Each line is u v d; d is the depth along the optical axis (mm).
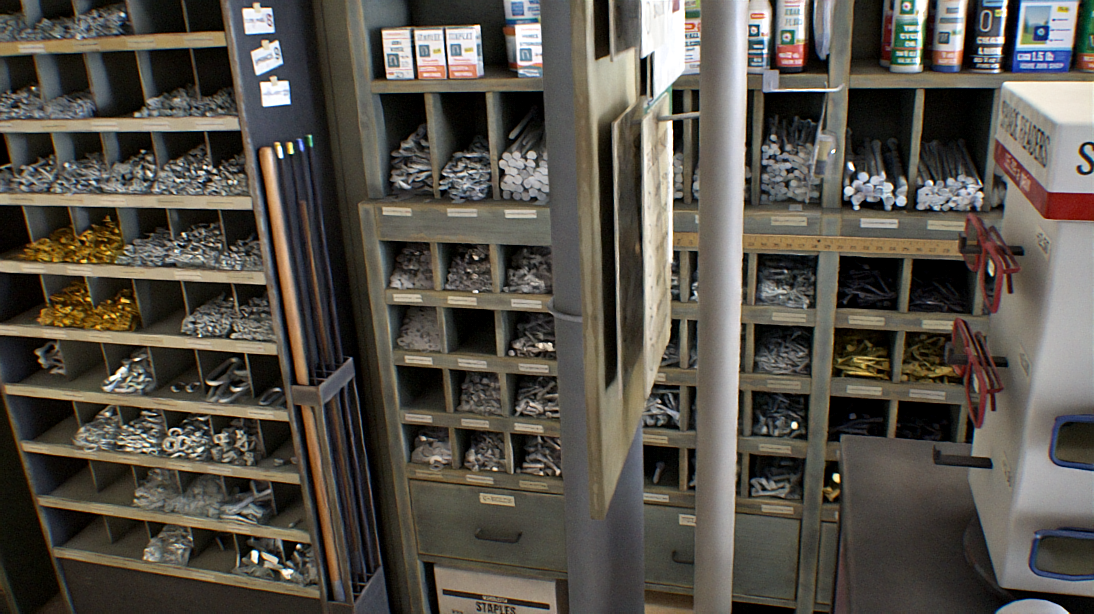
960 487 807
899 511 778
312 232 2060
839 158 1827
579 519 1003
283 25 1999
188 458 2319
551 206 897
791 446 2028
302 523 2325
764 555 2151
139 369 2295
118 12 1962
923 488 809
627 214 679
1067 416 556
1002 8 1667
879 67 1845
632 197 696
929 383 1908
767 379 1985
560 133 852
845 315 1889
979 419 608
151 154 2164
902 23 1722
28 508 2768
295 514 2365
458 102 2167
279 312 2045
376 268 2136
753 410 2100
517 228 2008
